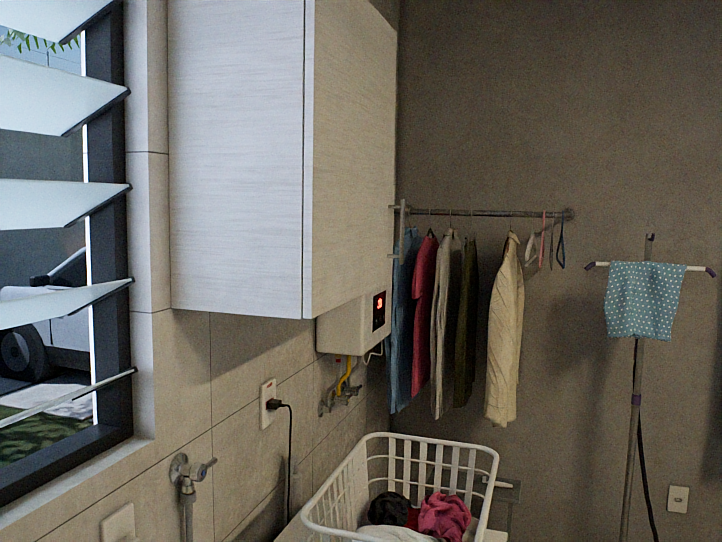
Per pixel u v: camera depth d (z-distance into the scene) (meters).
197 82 1.082
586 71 2.451
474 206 2.659
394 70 1.505
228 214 1.091
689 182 2.374
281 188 1.052
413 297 2.203
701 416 2.453
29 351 5.363
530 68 2.520
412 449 2.878
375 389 2.611
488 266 2.668
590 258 2.527
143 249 1.087
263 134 1.051
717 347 2.406
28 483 0.902
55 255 7.850
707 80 2.312
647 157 2.414
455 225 2.695
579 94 2.470
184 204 1.118
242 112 1.060
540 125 2.533
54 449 0.998
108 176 1.052
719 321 2.393
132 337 1.117
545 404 2.654
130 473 1.060
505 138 2.584
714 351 2.411
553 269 2.581
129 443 1.105
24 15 0.930
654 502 2.549
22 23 0.946
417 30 2.652
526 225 2.597
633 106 2.409
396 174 2.755
